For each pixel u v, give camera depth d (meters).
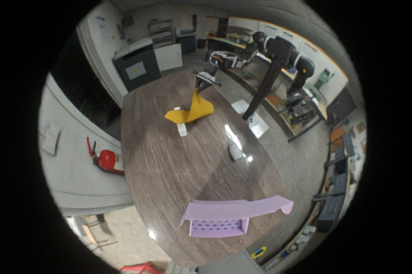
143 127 0.522
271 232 0.528
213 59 0.344
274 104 1.399
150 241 0.484
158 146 0.469
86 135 0.293
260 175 0.401
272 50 0.268
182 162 0.435
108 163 0.348
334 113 1.220
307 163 1.017
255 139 0.502
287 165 1.052
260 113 1.527
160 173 0.402
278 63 0.304
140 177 0.380
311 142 1.240
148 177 0.386
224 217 0.117
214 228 0.273
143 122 0.540
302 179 0.886
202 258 0.155
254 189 0.367
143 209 0.296
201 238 0.241
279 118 1.504
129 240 0.377
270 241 0.421
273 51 0.267
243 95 1.740
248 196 0.352
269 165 0.425
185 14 1.794
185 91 0.682
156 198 0.338
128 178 0.367
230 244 0.210
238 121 0.559
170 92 0.678
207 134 0.511
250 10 1.169
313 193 0.661
